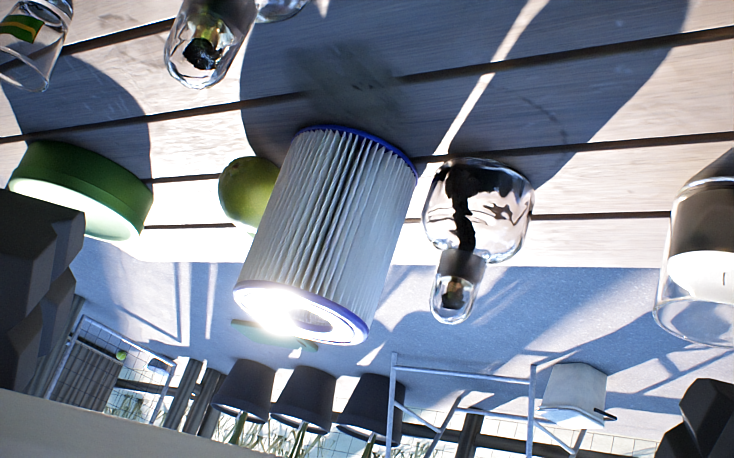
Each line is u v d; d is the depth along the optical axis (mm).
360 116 631
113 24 616
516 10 478
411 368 3823
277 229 623
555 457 4035
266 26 563
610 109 534
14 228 88
